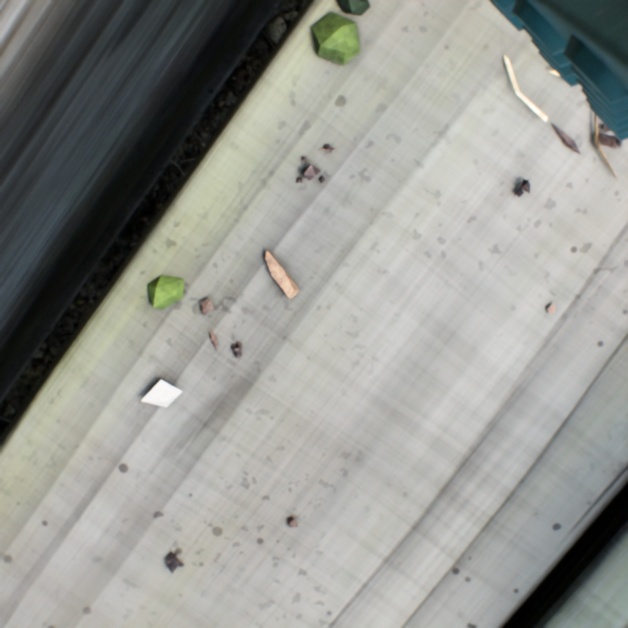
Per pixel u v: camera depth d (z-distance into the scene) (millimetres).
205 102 983
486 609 230
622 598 229
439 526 227
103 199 831
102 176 715
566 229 212
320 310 218
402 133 210
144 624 234
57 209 608
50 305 996
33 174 473
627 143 208
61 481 228
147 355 221
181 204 215
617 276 214
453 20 205
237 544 230
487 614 231
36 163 467
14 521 230
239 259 216
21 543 231
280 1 963
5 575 233
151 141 844
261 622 233
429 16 205
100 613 234
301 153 211
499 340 218
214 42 810
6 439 228
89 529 230
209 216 215
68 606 234
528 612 239
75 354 222
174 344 221
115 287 220
